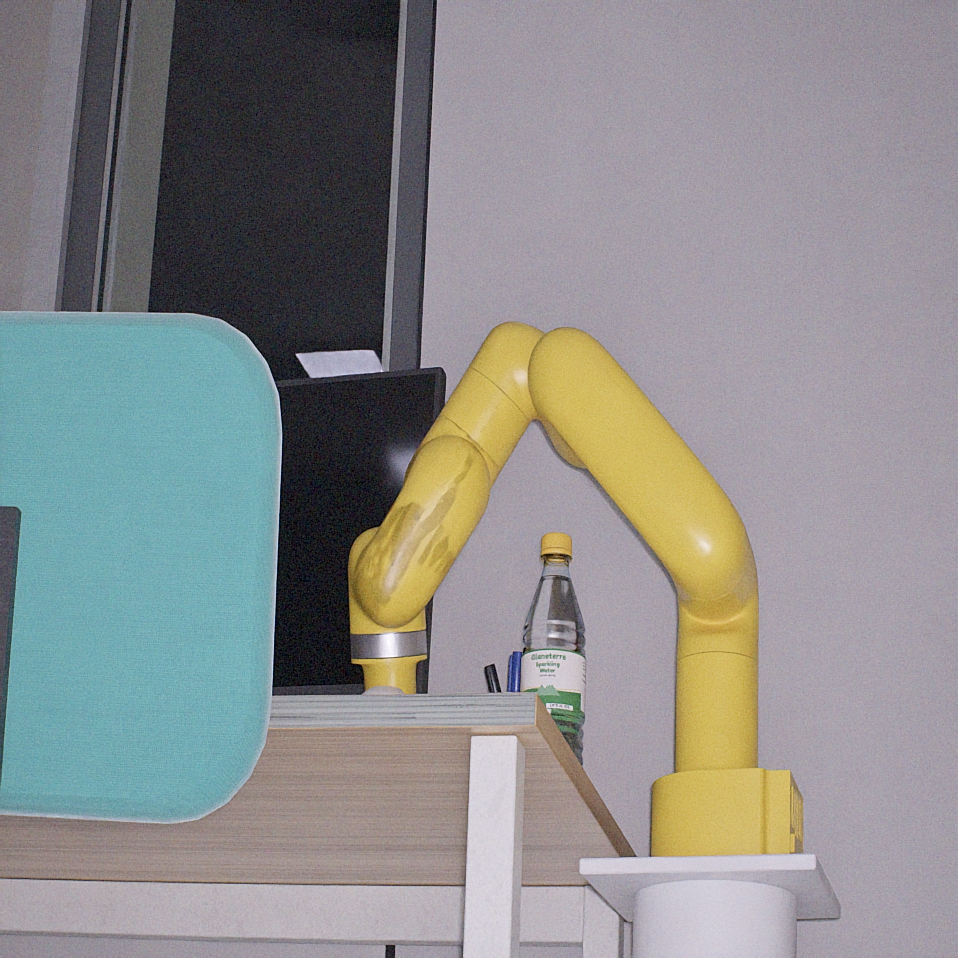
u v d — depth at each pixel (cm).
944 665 234.3
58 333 151.8
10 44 293.3
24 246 297.1
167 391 150.6
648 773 238.6
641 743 239.7
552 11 267.5
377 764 187.4
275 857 225.1
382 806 201.5
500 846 173.7
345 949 240.8
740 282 252.0
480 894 173.0
